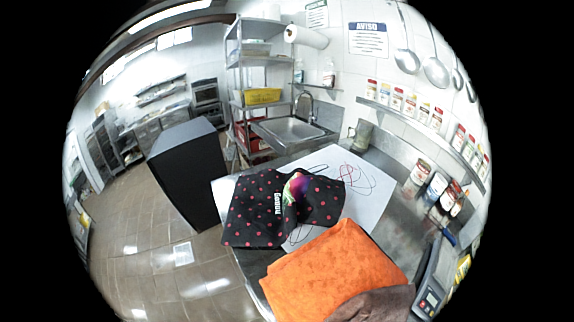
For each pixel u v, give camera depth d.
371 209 0.268
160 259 0.774
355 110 0.588
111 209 1.009
